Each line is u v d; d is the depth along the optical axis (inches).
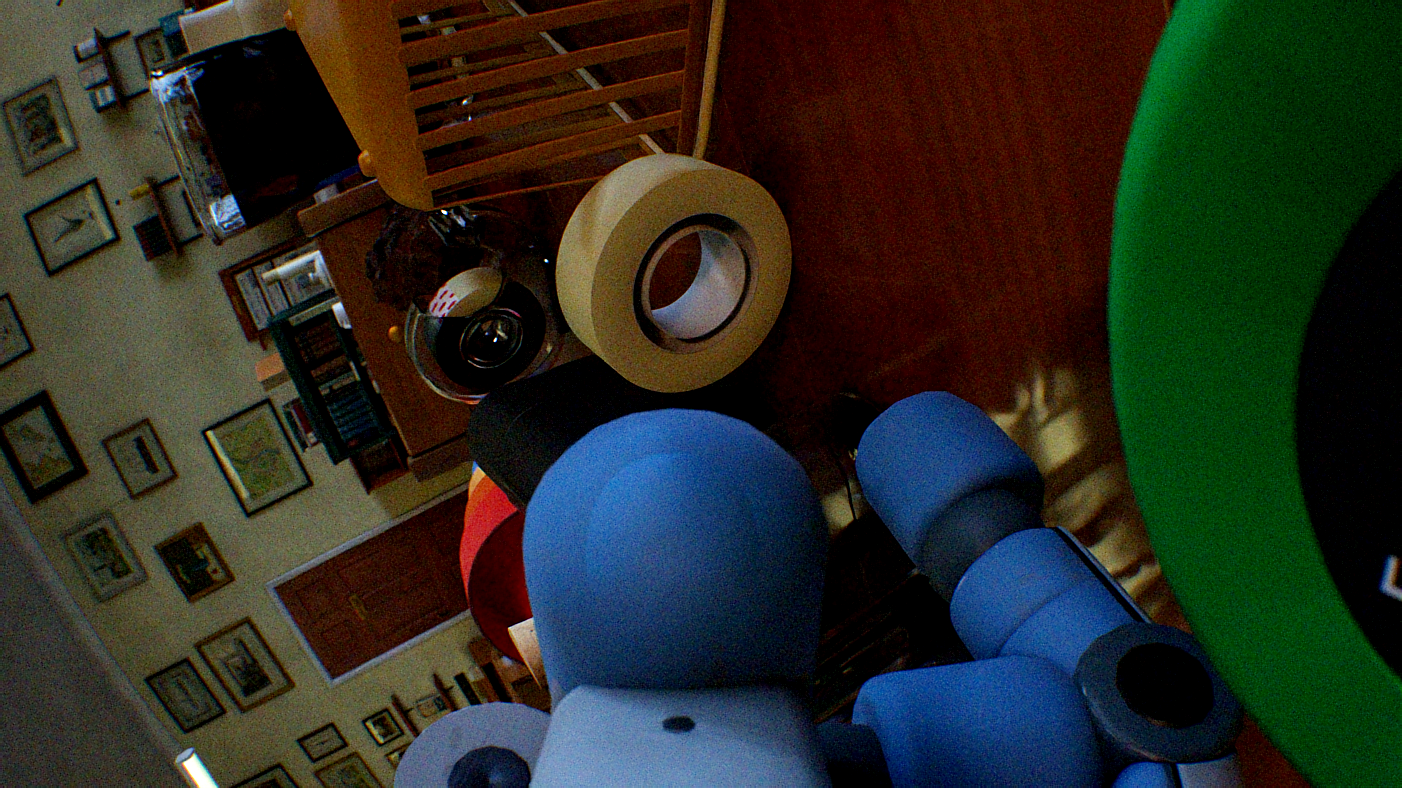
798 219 7.62
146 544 193.89
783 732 2.04
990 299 5.90
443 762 3.08
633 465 2.30
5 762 120.78
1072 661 3.50
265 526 210.24
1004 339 5.95
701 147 8.16
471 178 7.31
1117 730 3.06
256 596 212.40
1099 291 4.96
